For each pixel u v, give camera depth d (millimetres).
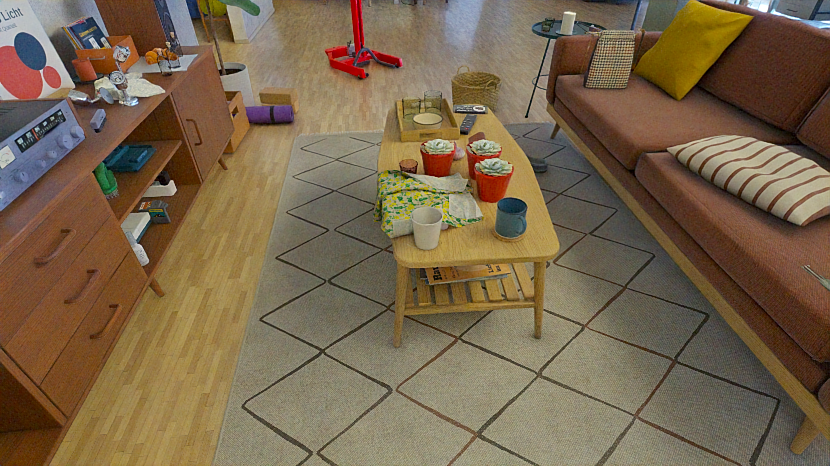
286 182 2288
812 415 1070
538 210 1350
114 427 1239
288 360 1408
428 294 1413
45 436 1025
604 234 1925
